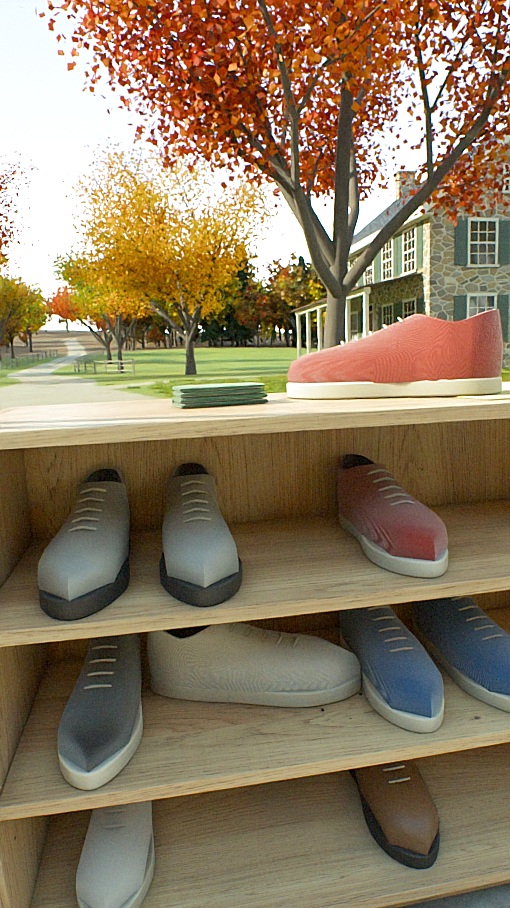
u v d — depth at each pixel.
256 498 0.868
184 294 35.923
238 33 8.767
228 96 10.197
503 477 0.932
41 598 0.575
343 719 0.691
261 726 0.684
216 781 0.603
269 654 0.724
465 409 0.575
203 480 0.734
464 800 0.796
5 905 0.580
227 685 0.727
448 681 0.760
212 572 0.580
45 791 0.589
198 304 33.067
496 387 0.663
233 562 0.606
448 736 0.650
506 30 8.761
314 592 0.602
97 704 0.636
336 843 0.735
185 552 0.595
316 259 11.781
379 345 0.685
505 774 0.841
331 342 12.981
